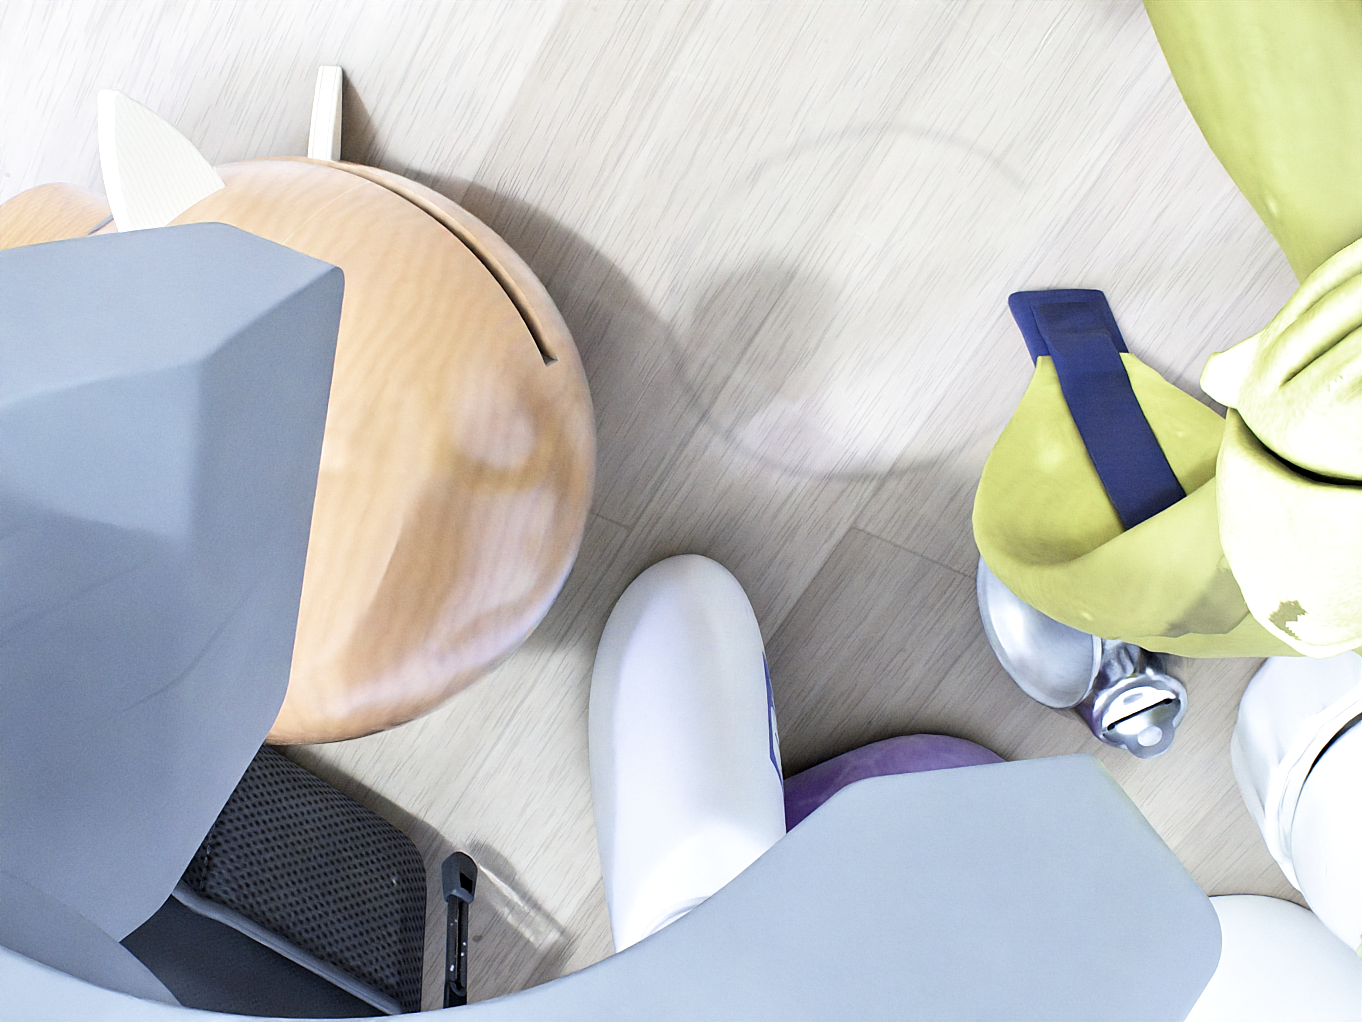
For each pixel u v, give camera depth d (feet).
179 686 0.515
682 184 1.101
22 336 0.416
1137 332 1.185
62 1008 0.280
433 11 1.030
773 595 1.281
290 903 1.177
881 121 1.089
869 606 1.293
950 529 1.261
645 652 1.147
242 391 0.469
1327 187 0.628
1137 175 1.122
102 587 0.458
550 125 1.074
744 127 1.084
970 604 1.300
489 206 1.099
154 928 1.091
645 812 1.056
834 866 0.356
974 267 1.149
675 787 1.043
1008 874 0.378
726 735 1.060
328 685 0.891
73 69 1.032
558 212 1.105
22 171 1.064
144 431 0.434
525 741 1.338
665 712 1.092
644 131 1.080
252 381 0.474
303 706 0.902
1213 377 0.661
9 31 1.018
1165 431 1.056
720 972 0.321
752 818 1.017
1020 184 1.119
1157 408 1.073
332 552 0.847
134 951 1.067
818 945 0.336
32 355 0.410
